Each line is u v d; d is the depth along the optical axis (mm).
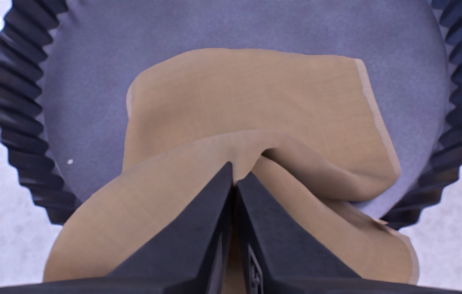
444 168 190
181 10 262
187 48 251
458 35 224
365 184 181
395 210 197
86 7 272
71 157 233
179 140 225
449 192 205
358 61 225
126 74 249
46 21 260
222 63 226
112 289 51
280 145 128
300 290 53
